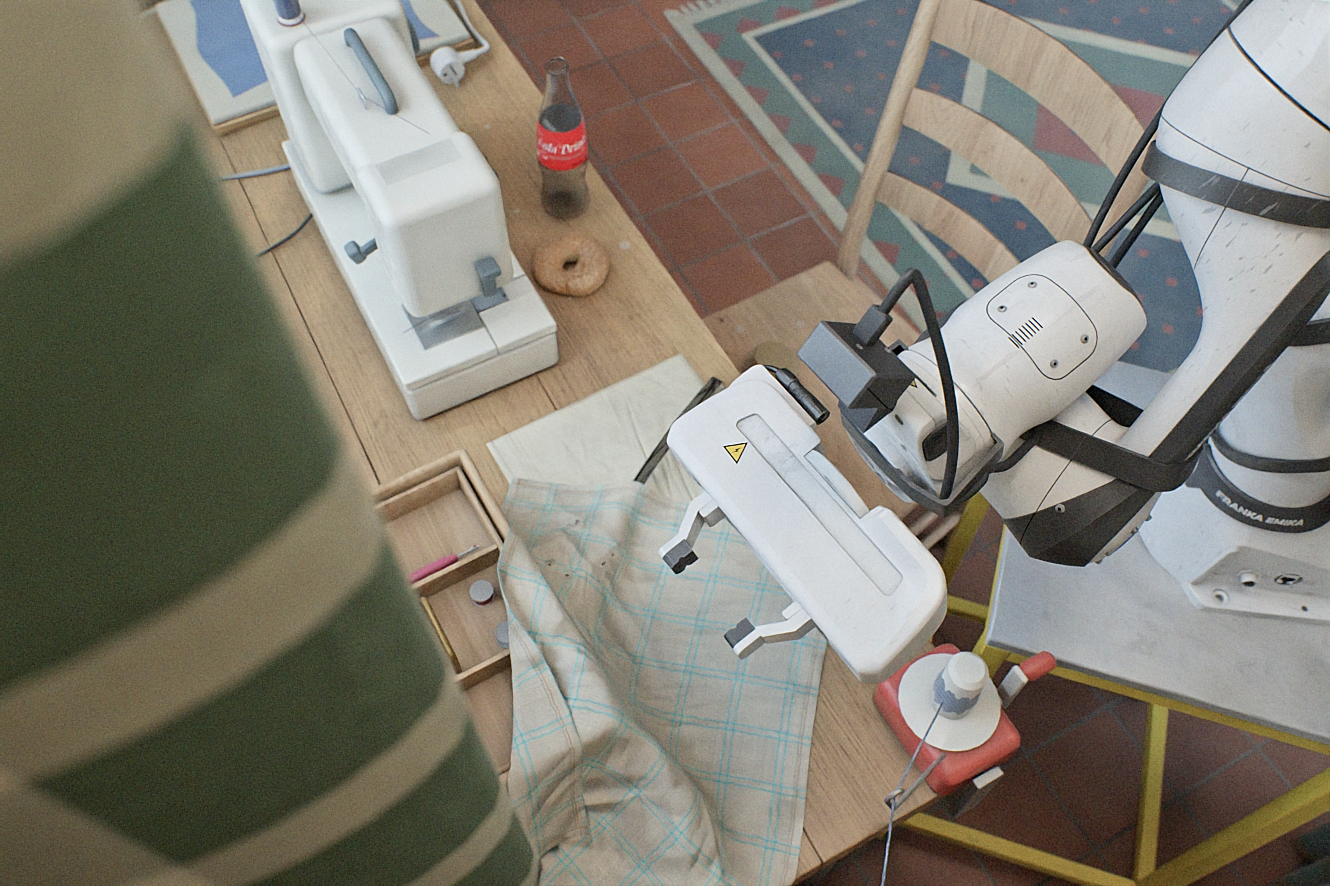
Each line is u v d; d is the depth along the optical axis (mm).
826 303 1679
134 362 116
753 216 2400
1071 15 2768
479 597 977
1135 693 1054
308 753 205
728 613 1074
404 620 202
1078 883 1559
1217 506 1008
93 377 114
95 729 160
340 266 1258
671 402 1208
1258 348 624
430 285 1050
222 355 126
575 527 1092
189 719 172
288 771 206
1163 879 1446
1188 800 1732
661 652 1052
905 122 1503
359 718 209
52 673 144
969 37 1373
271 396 137
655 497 1135
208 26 1504
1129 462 680
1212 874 1672
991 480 734
